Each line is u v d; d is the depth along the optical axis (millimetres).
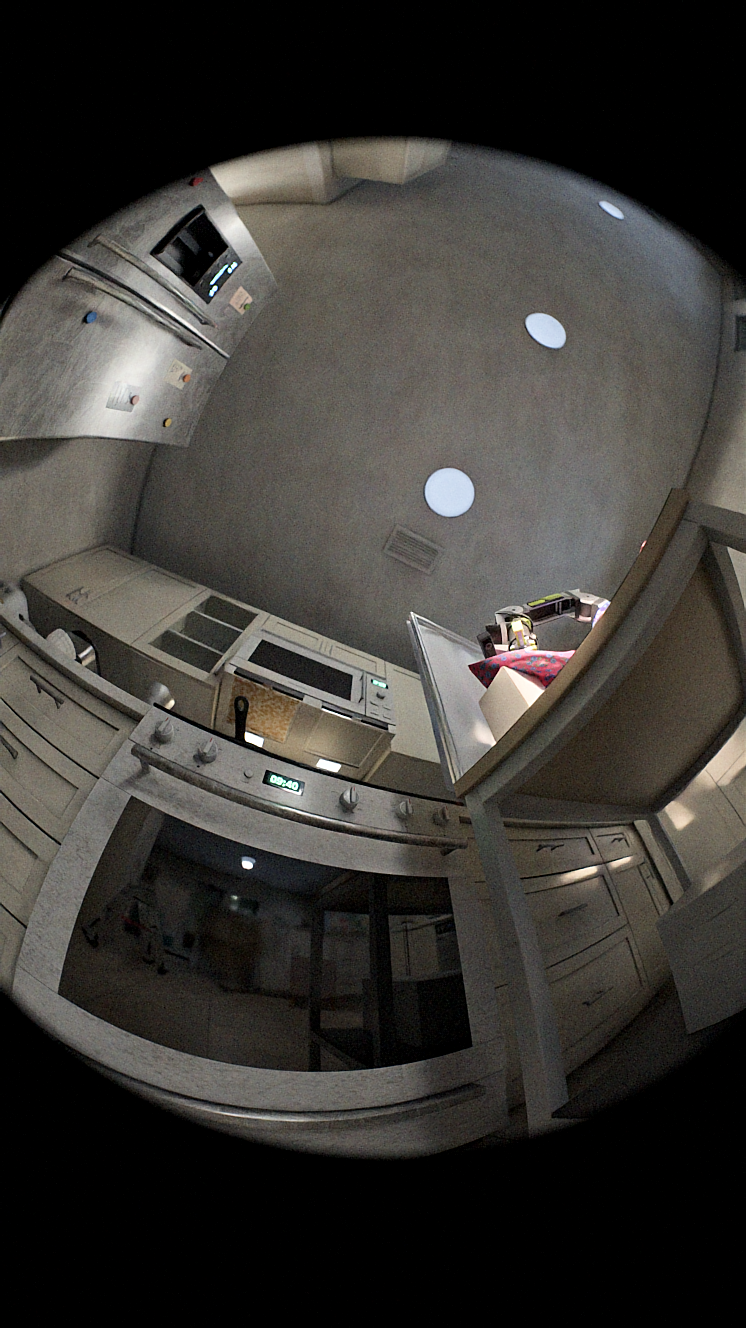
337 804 538
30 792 204
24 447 357
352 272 789
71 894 130
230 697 1103
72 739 338
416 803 628
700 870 481
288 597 1968
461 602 2040
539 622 787
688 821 673
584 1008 197
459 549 1854
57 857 154
